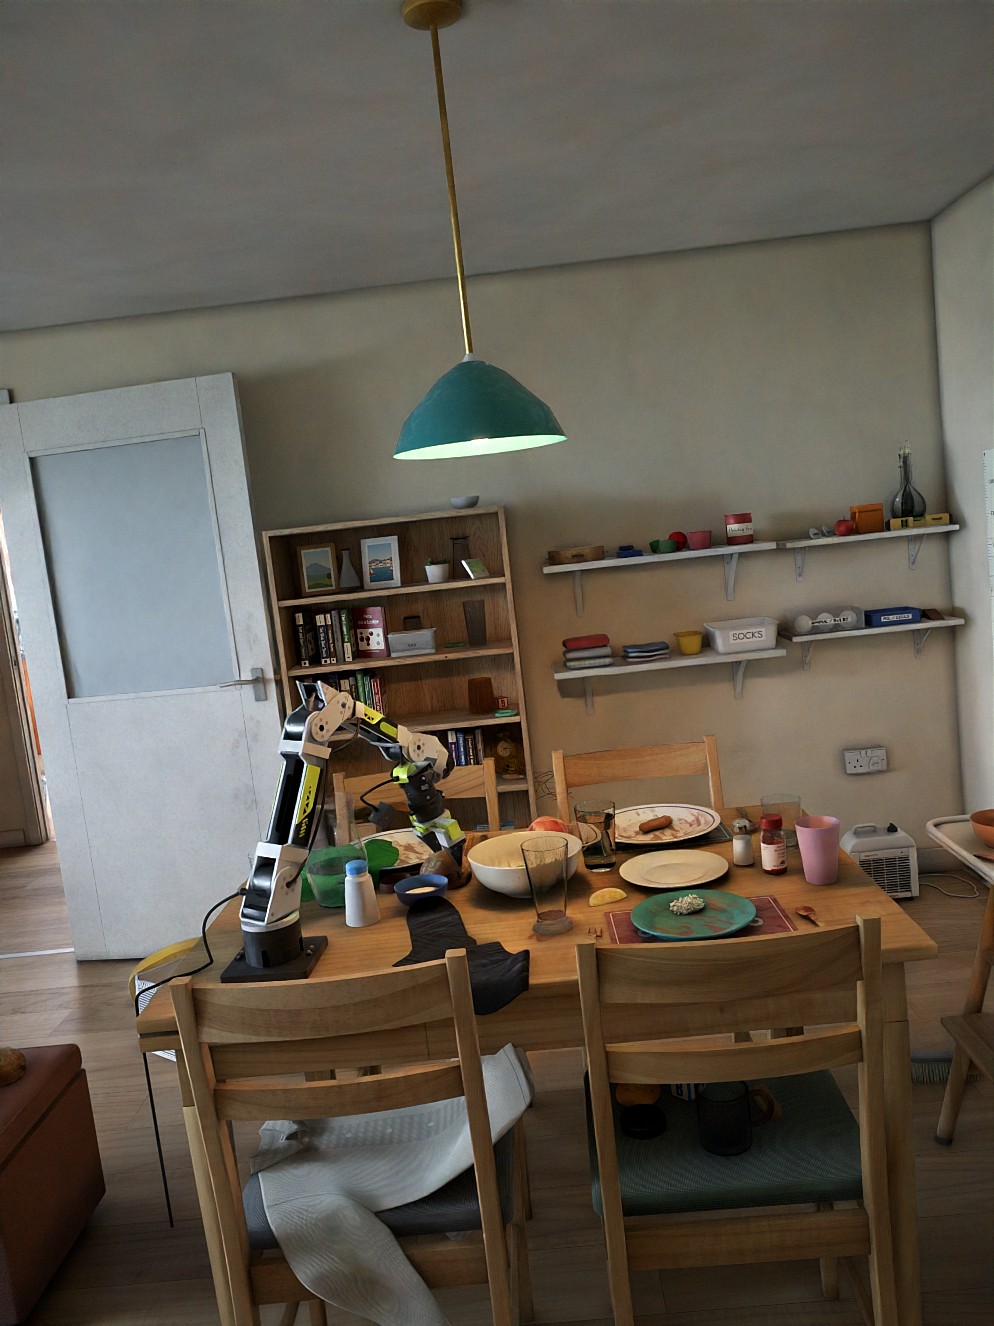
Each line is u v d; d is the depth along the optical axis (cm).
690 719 376.1
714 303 357.7
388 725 187.2
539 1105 255.9
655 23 188.7
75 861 378.9
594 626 372.8
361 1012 133.8
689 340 359.5
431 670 373.0
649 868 194.4
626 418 363.3
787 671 373.1
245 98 200.8
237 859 368.1
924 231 353.1
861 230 353.6
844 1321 178.7
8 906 461.5
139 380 365.8
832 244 354.4
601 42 193.8
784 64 212.7
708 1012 157.6
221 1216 143.4
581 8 180.2
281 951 166.0
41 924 432.3
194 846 370.2
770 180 288.7
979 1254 190.7
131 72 185.2
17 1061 215.3
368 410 365.2
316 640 372.6
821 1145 154.1
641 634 372.7
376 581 353.8
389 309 360.7
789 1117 161.8
